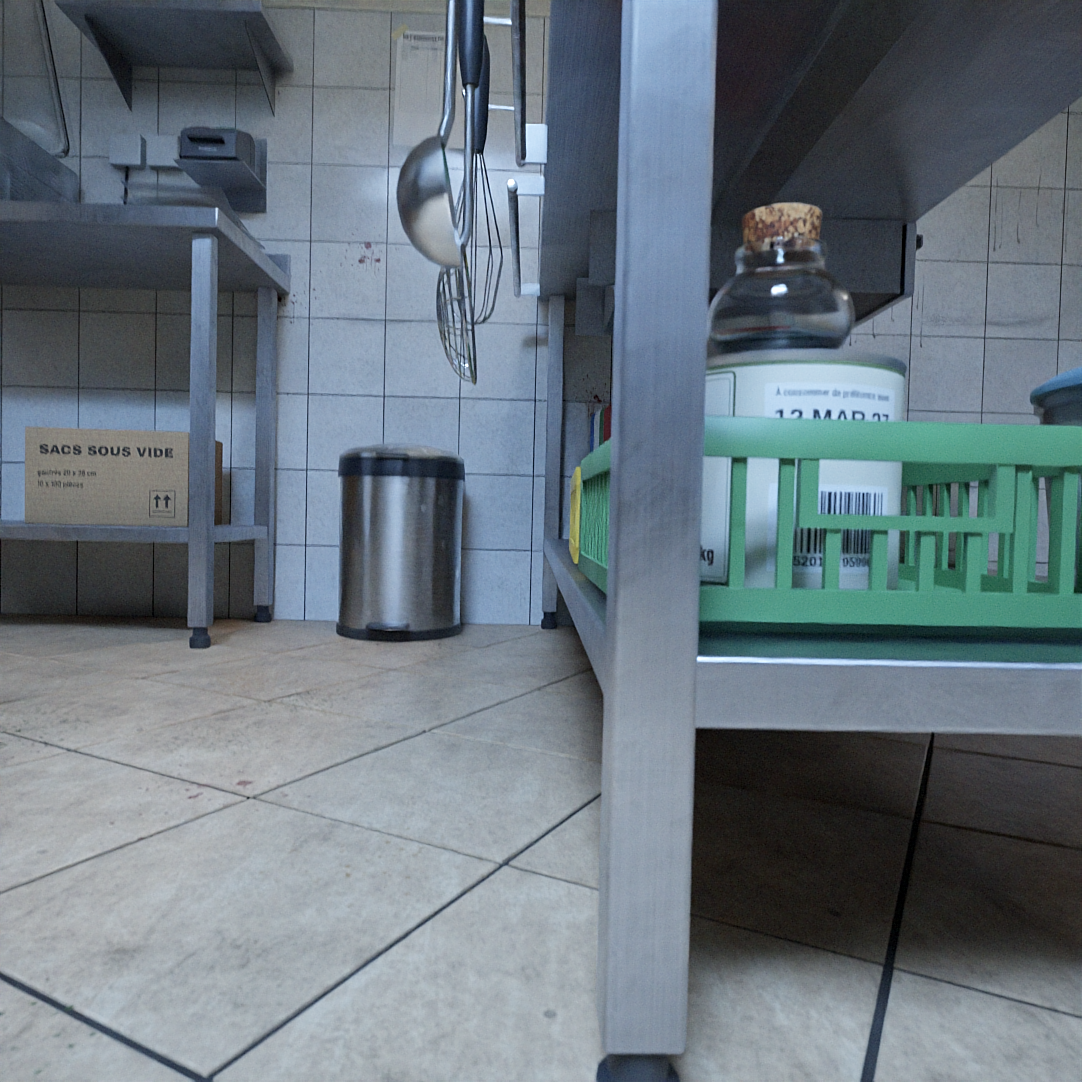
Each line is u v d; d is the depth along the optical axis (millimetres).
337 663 1557
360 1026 466
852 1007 496
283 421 2126
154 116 2096
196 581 1669
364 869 669
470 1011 482
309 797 833
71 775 882
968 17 891
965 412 2159
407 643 1811
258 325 2051
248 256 1806
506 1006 488
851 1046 459
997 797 884
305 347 2121
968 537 448
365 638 1830
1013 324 2155
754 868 690
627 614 371
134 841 719
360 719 1146
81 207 1613
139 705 1195
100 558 2127
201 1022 466
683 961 377
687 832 375
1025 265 2151
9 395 2110
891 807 846
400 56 2101
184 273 1950
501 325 2129
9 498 2118
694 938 572
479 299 2126
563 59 992
